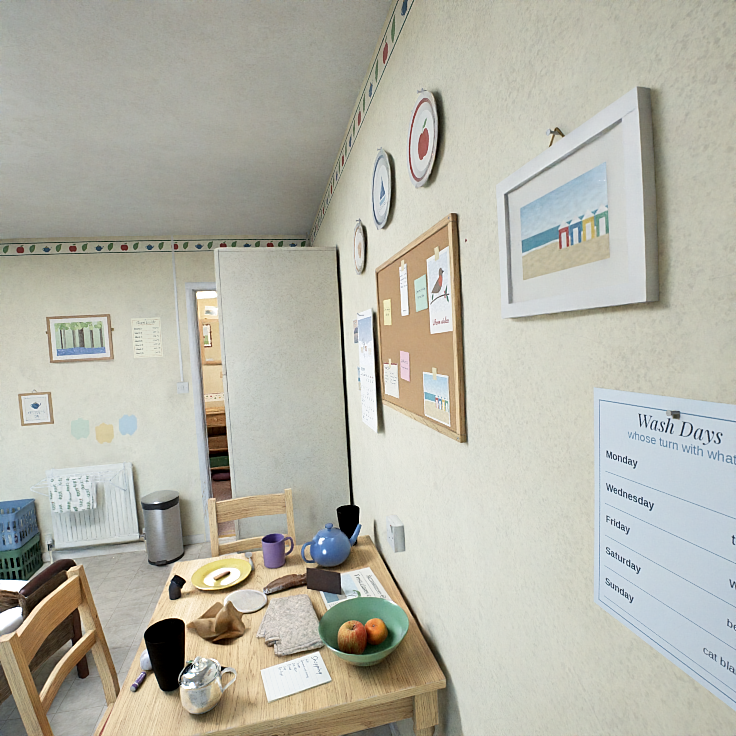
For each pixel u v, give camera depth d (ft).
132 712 2.898
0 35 3.488
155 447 10.618
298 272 6.679
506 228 2.012
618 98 1.364
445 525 3.148
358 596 4.222
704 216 1.121
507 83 1.980
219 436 17.006
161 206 8.327
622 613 1.477
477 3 2.175
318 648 3.528
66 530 9.966
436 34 2.704
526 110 1.857
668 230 1.233
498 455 2.323
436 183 2.895
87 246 10.031
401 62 3.397
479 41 2.192
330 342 6.849
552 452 1.857
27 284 9.766
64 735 5.236
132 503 10.295
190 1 3.365
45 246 9.815
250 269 6.509
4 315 9.682
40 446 9.997
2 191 6.901
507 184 1.960
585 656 1.698
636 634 1.416
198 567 4.973
